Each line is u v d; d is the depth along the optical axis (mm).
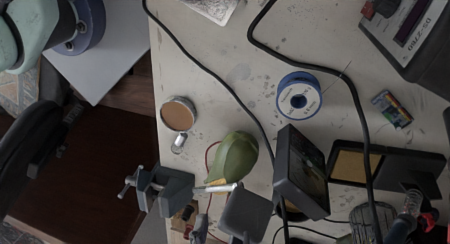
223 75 352
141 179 470
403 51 155
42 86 906
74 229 858
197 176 490
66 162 1111
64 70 610
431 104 284
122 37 511
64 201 947
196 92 381
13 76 920
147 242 820
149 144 1246
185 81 376
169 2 316
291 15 283
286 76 324
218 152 387
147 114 1441
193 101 392
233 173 372
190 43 340
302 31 289
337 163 358
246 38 314
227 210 131
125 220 905
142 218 961
